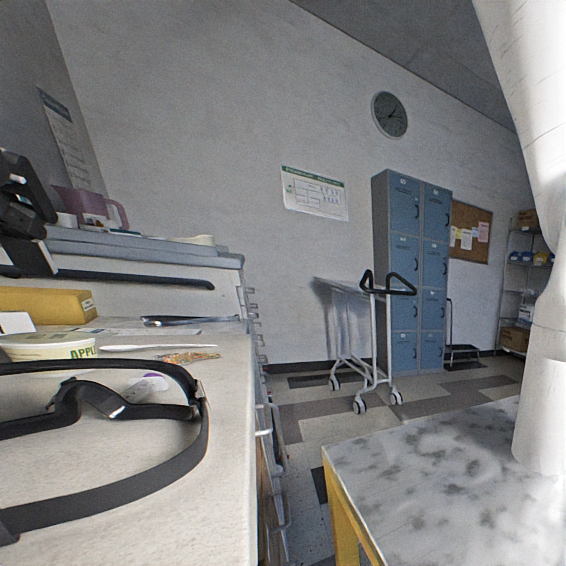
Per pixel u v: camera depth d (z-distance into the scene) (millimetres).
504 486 310
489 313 3917
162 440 284
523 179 3507
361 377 2811
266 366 2558
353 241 2635
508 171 3346
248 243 2211
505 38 219
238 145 2006
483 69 2305
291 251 2387
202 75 1812
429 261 2695
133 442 276
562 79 239
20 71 1177
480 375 3344
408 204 2411
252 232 2203
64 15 1486
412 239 2530
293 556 1080
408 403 2413
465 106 2816
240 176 2063
